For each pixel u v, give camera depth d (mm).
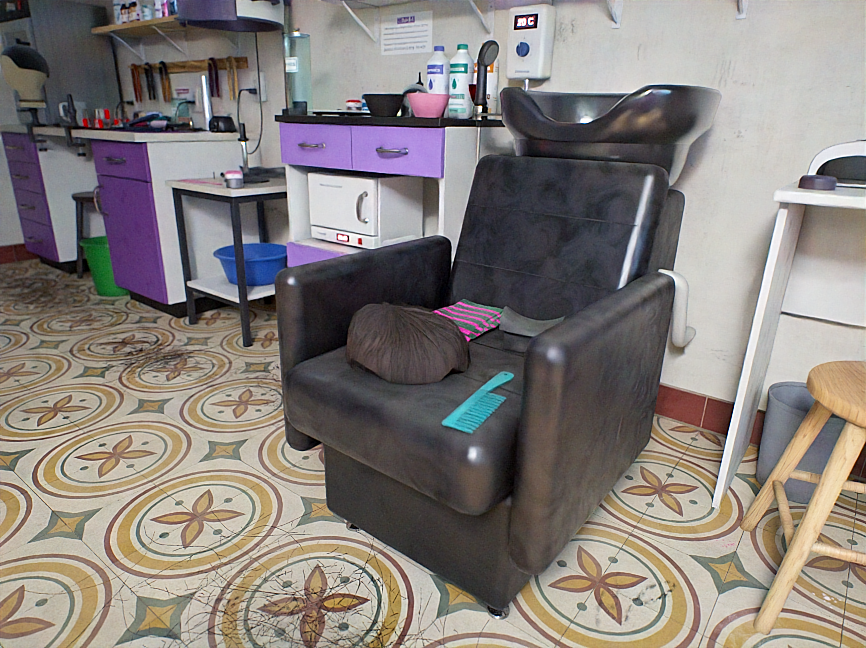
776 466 1217
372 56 2166
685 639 1029
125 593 1099
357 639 1013
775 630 1052
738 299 1595
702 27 1484
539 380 773
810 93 1381
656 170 1164
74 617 1044
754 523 1292
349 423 957
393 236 2021
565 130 1293
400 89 2125
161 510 1332
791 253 1389
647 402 1143
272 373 2054
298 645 999
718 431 1714
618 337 899
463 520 991
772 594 1029
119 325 2485
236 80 2613
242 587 1118
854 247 1372
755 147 1479
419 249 1346
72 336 2353
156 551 1207
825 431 1325
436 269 1410
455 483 838
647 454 1606
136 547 1216
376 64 2164
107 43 3160
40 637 1003
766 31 1403
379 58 2148
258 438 1639
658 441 1674
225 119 2551
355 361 1028
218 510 1337
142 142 2293
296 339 1108
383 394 952
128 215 2509
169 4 2701
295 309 1088
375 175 1990
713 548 1253
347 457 1152
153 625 1032
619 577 1167
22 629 1017
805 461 1366
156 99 3158
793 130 1420
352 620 1052
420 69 2049
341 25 2221
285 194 2263
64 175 3112
